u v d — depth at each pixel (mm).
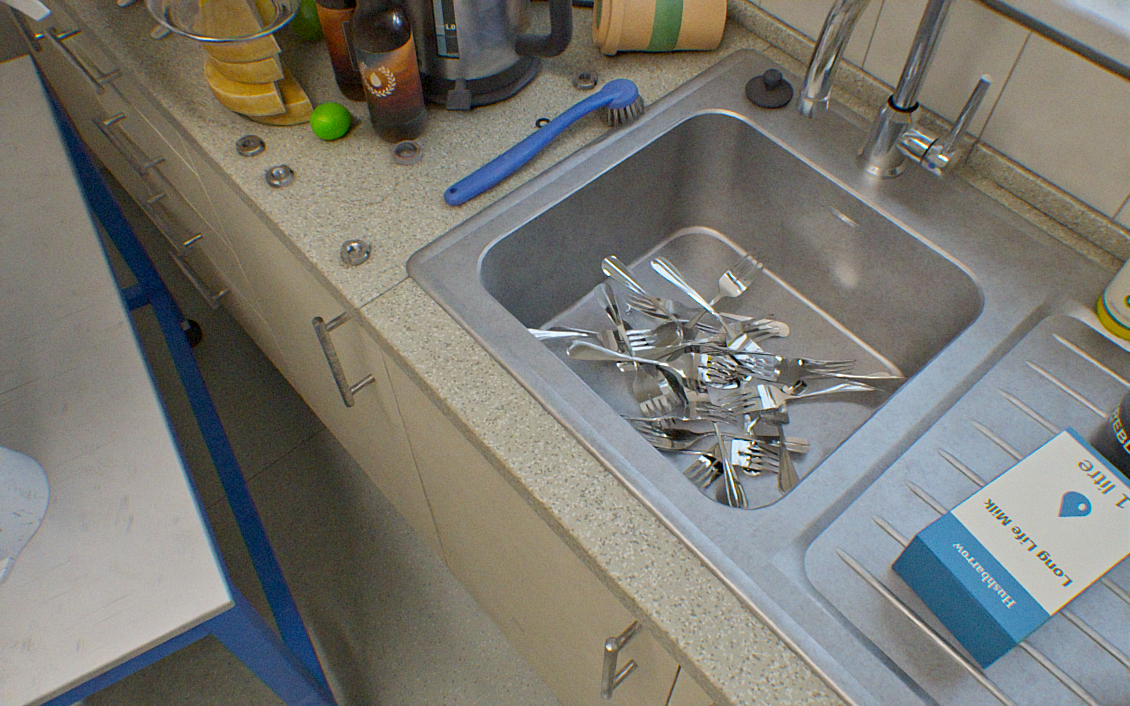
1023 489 679
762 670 664
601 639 948
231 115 1002
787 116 996
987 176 943
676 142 1012
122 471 953
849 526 731
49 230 1145
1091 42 773
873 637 681
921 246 901
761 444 963
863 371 1015
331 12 916
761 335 1043
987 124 916
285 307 1280
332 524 1694
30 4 749
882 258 949
